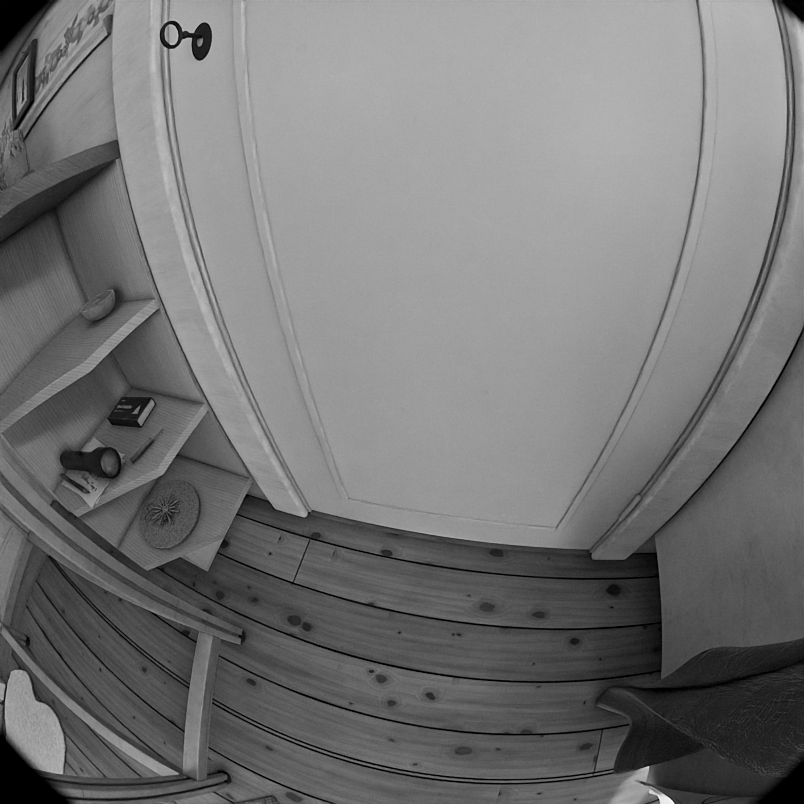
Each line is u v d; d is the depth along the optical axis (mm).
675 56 123
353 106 241
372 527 806
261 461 666
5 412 230
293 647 571
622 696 383
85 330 371
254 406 576
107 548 681
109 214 313
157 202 308
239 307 434
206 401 564
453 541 770
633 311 321
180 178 304
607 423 435
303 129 261
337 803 284
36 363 319
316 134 264
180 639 536
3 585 379
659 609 558
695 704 151
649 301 307
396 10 162
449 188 286
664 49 123
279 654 555
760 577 241
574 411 434
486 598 658
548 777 311
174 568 680
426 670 541
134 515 614
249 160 284
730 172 179
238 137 269
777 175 148
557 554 720
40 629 378
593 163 233
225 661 520
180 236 344
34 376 289
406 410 501
